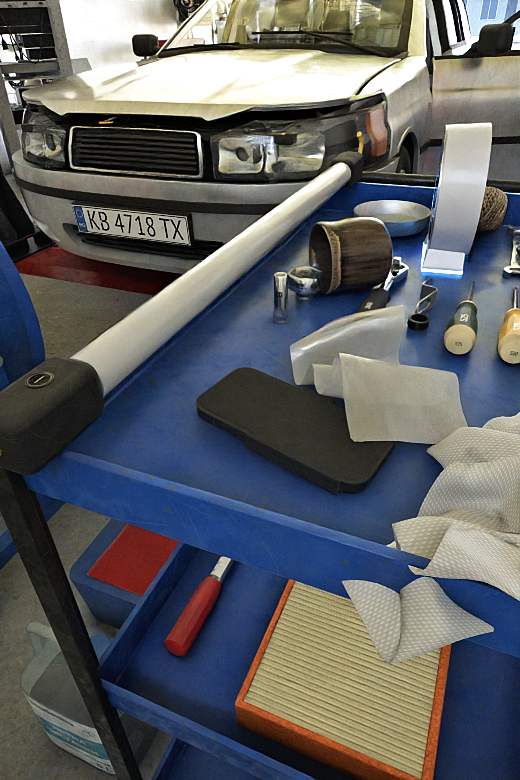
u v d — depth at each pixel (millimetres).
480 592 267
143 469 408
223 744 505
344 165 854
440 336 566
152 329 420
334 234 605
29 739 994
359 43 2793
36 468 325
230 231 1946
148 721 566
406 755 500
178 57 2503
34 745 985
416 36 2694
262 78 2025
